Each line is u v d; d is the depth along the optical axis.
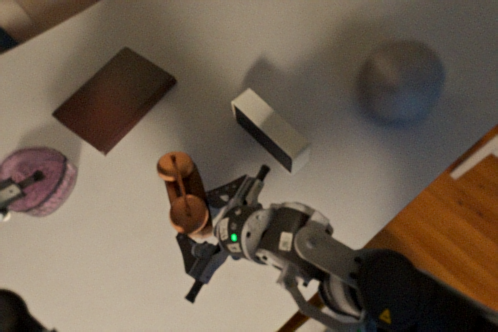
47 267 0.574
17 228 0.603
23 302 0.323
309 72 0.695
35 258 0.581
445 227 1.357
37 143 0.667
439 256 1.317
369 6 0.751
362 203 0.583
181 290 0.546
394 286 0.311
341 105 0.660
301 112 0.660
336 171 0.608
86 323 0.537
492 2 0.729
